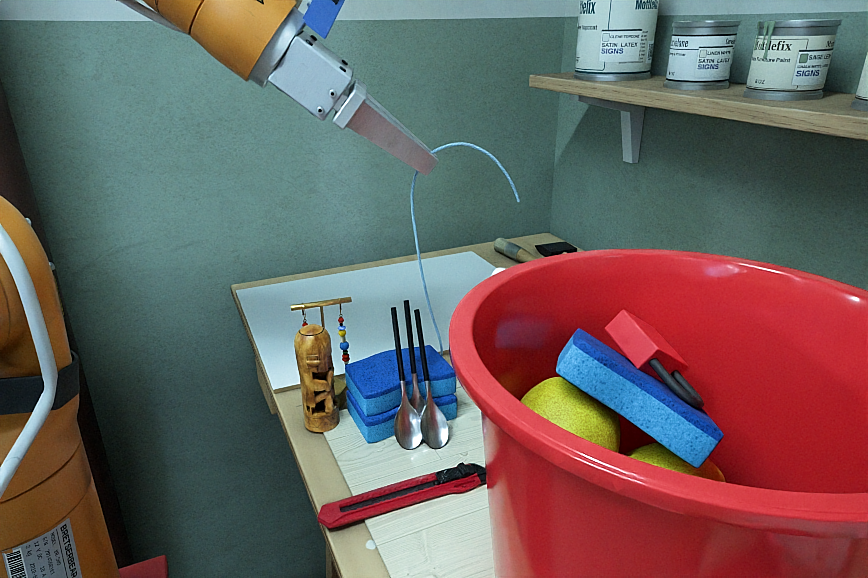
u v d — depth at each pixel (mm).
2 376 361
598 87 837
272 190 1009
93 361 992
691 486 229
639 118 973
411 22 1004
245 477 1186
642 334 418
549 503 290
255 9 470
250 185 992
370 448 607
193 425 1103
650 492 230
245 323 867
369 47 991
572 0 1087
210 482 1159
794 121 597
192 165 946
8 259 318
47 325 348
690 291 447
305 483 580
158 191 940
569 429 382
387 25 990
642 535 260
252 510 1220
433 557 485
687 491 227
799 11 730
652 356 409
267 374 730
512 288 412
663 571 264
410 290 947
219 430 1127
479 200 1177
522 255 1047
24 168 795
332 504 528
